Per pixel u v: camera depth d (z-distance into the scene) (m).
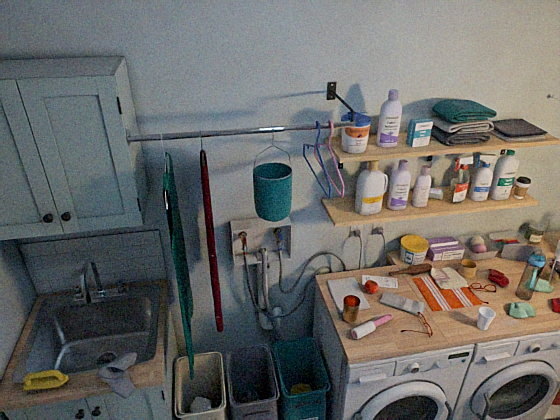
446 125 1.910
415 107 2.026
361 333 1.878
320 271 2.435
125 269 2.161
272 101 1.876
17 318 1.911
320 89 1.891
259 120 1.909
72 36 1.602
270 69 1.804
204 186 1.519
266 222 2.135
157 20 1.629
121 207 1.673
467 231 2.499
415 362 1.917
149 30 1.641
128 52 1.666
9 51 1.587
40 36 1.582
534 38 1.967
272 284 2.414
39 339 1.934
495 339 1.935
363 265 2.476
